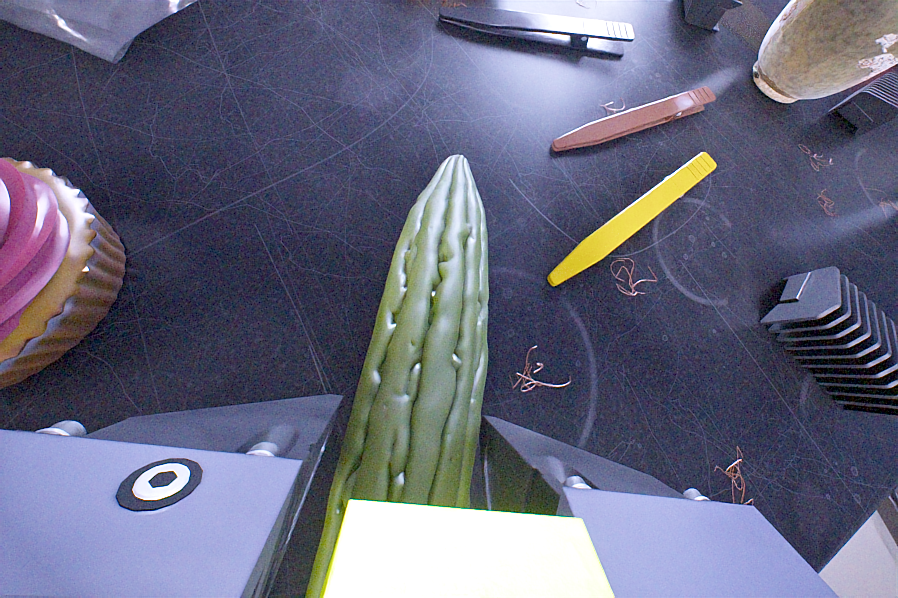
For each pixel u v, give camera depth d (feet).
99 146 0.460
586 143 0.656
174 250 0.430
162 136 0.485
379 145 0.559
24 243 0.305
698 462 0.468
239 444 0.208
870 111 0.838
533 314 0.501
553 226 0.570
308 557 0.345
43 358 0.339
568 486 0.237
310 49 0.607
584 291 0.534
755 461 0.486
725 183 0.707
